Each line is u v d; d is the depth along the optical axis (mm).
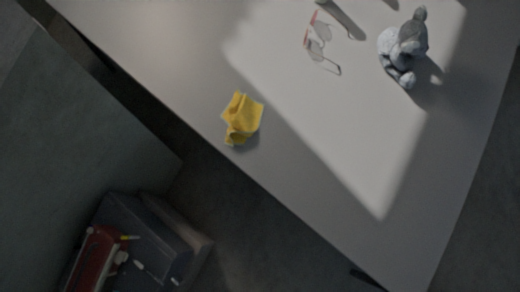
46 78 641
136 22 1147
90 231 923
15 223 736
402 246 1015
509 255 1728
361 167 1058
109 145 1021
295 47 1127
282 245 1755
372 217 1031
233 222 1775
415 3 1159
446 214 1031
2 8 466
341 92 1100
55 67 652
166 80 1109
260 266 1737
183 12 1152
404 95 1099
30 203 764
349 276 1725
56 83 677
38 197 787
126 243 1036
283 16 1147
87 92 797
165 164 1582
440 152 1065
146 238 1077
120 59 1124
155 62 1120
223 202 1793
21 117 619
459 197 1040
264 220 1777
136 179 1344
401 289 993
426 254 1010
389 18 1147
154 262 1064
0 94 541
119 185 1221
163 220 1383
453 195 1041
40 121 680
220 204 1791
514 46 1135
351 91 1101
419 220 1028
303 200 1042
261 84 1105
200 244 1368
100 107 881
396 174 1054
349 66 1115
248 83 1106
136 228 1082
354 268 1732
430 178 1051
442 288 1706
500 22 1152
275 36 1134
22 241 792
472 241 1747
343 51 1125
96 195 1086
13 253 772
